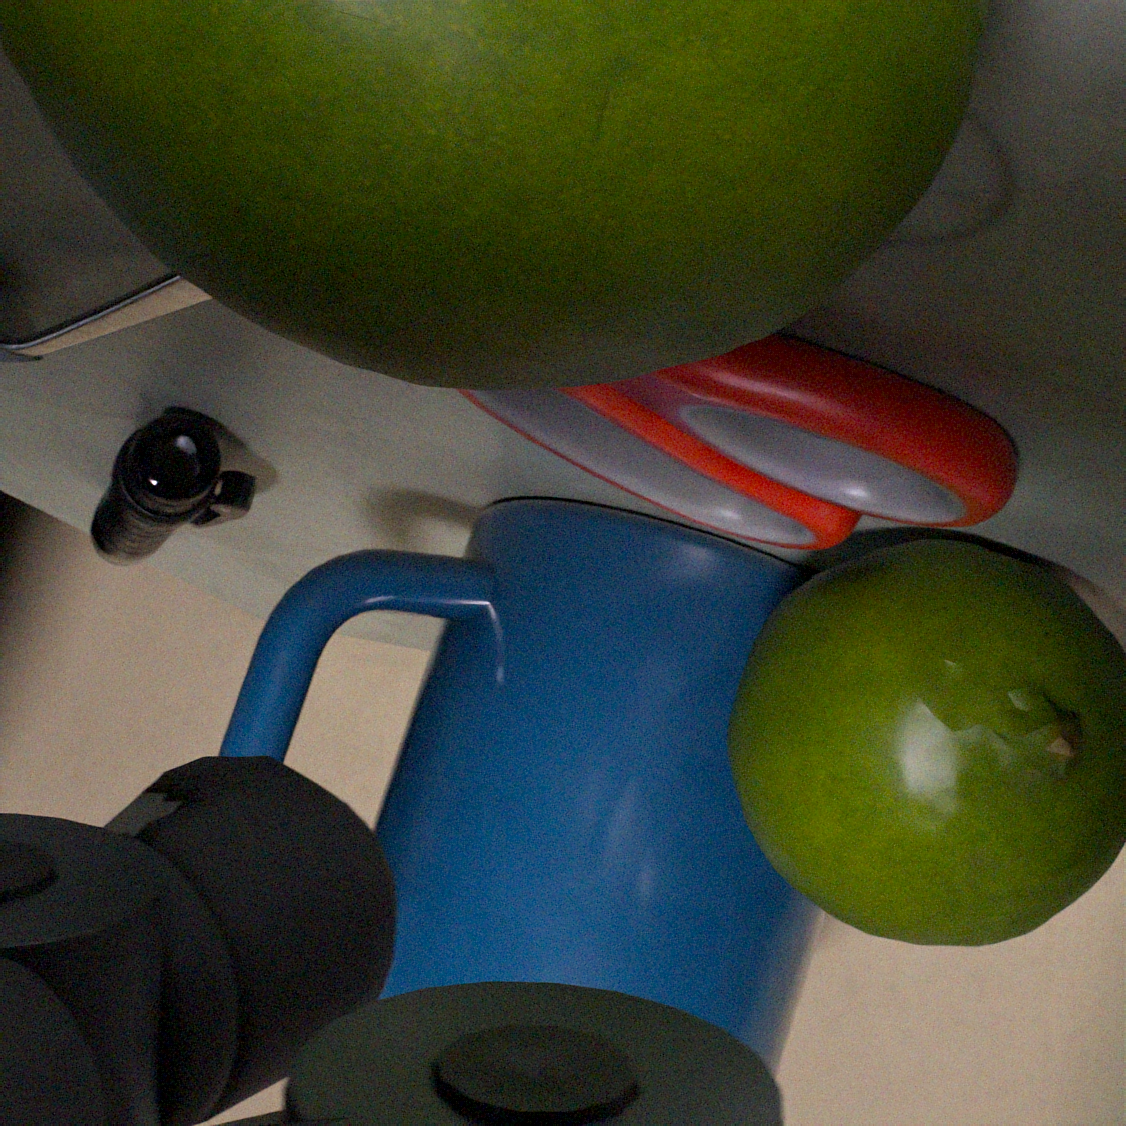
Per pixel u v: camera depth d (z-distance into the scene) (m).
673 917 0.469
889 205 0.189
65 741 0.786
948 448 0.363
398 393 0.460
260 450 0.538
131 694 0.776
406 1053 0.101
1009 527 0.421
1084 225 0.296
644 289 0.180
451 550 0.573
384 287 0.179
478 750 0.481
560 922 0.467
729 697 0.476
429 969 0.471
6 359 0.488
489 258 0.176
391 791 0.498
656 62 0.169
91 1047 0.139
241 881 0.152
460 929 0.470
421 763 0.490
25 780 0.790
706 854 0.472
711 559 0.479
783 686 0.417
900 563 0.420
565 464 0.471
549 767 0.474
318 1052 0.101
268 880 0.153
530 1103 0.097
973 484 0.367
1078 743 0.402
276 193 0.175
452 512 0.537
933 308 0.336
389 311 0.182
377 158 0.171
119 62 0.175
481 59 0.167
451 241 0.175
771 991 0.483
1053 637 0.410
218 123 0.173
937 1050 0.588
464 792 0.479
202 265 0.187
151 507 0.527
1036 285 0.318
